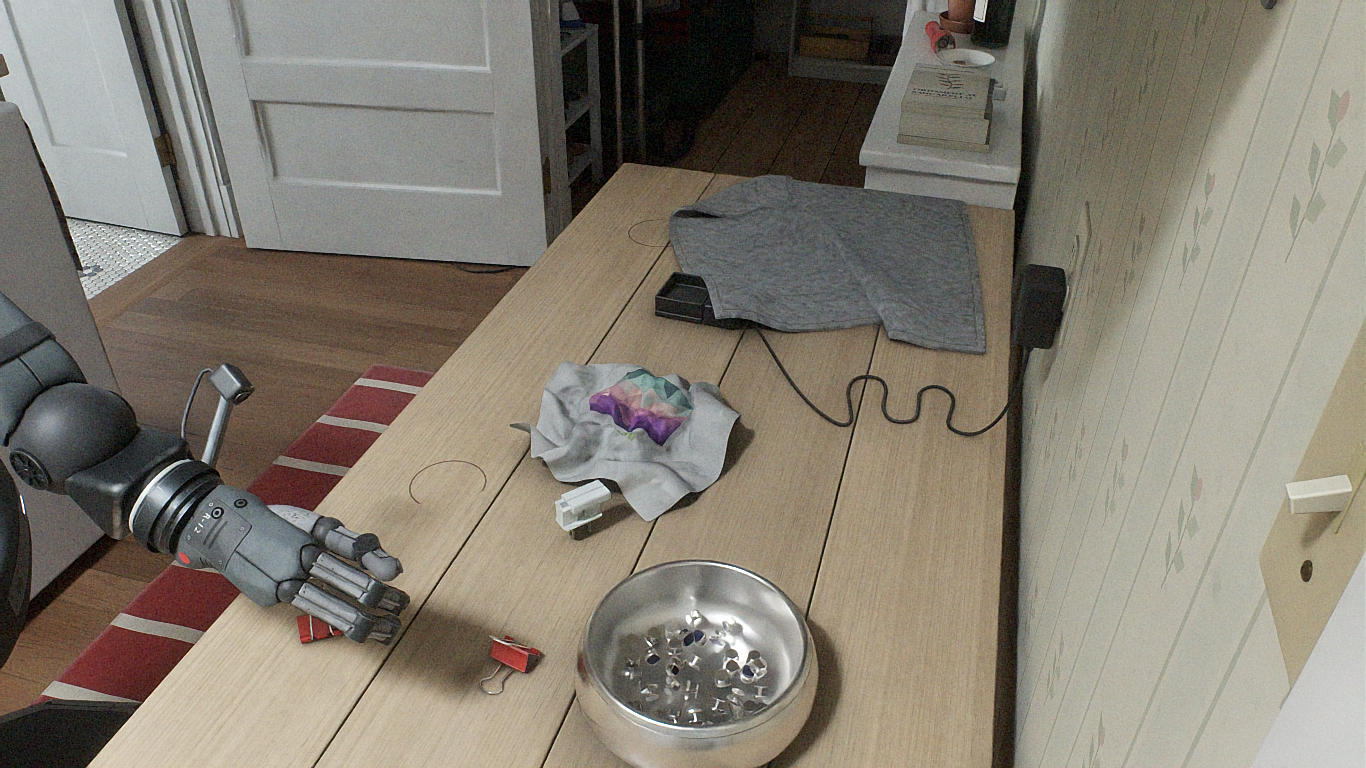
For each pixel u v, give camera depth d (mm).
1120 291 665
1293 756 231
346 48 2631
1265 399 351
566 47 2966
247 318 2675
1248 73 442
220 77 2705
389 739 712
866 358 1134
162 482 649
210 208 3029
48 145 3026
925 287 1264
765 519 909
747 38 4433
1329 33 347
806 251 1341
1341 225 309
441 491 935
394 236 2916
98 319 2654
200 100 2833
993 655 782
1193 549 406
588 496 866
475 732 718
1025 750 727
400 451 984
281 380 2436
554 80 2708
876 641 793
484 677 759
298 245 2971
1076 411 763
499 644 765
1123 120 771
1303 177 350
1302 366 322
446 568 854
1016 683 830
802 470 968
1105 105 885
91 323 1804
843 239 1369
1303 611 279
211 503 652
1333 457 277
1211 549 383
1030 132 1803
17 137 1596
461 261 2936
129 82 2800
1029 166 1688
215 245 3020
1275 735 243
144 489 652
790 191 1490
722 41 4008
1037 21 2163
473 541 881
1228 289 419
